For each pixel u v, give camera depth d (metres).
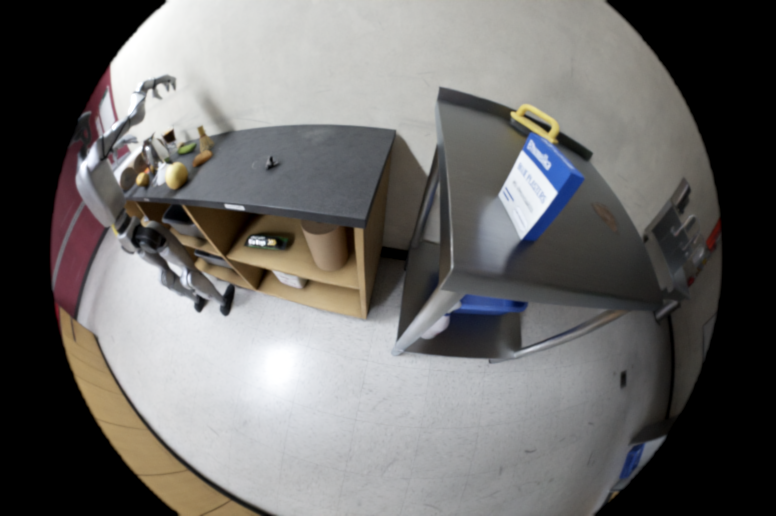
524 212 0.182
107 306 0.627
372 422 0.744
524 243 0.188
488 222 0.199
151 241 0.416
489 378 0.877
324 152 0.497
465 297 0.867
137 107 0.156
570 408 0.700
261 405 0.713
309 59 0.421
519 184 0.186
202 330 0.863
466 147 0.296
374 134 0.574
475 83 0.433
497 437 0.678
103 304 0.604
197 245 0.701
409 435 0.712
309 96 0.536
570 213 0.235
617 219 0.268
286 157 0.481
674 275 0.552
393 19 0.304
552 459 0.502
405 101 0.530
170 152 0.594
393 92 0.510
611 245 0.211
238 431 0.593
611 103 0.259
